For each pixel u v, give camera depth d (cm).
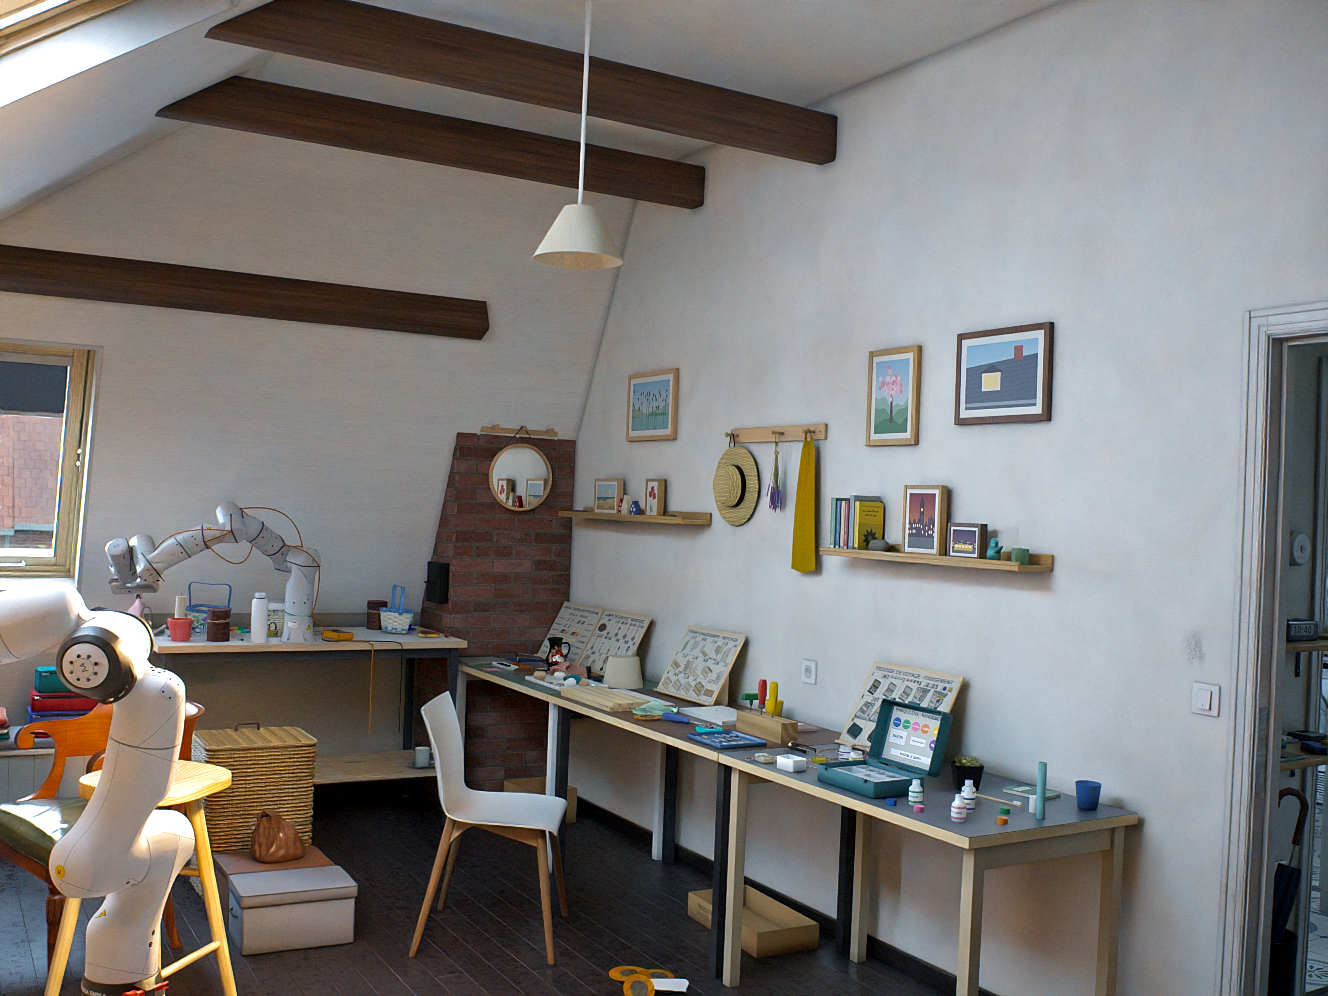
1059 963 369.6
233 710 614.6
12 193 449.8
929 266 431.1
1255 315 321.4
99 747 441.1
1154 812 343.5
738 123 455.4
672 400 571.7
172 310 538.2
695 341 560.7
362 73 476.0
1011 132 399.9
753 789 508.9
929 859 419.5
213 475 579.0
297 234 548.0
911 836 427.5
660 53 443.8
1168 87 348.3
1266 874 318.7
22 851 390.0
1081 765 366.2
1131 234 358.0
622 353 618.9
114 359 536.1
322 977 400.9
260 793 476.6
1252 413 321.8
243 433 576.7
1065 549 375.0
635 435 600.8
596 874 529.2
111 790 192.7
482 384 620.6
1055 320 381.6
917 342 435.0
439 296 590.1
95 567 572.6
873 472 452.6
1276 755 319.8
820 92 478.4
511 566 641.7
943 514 414.7
